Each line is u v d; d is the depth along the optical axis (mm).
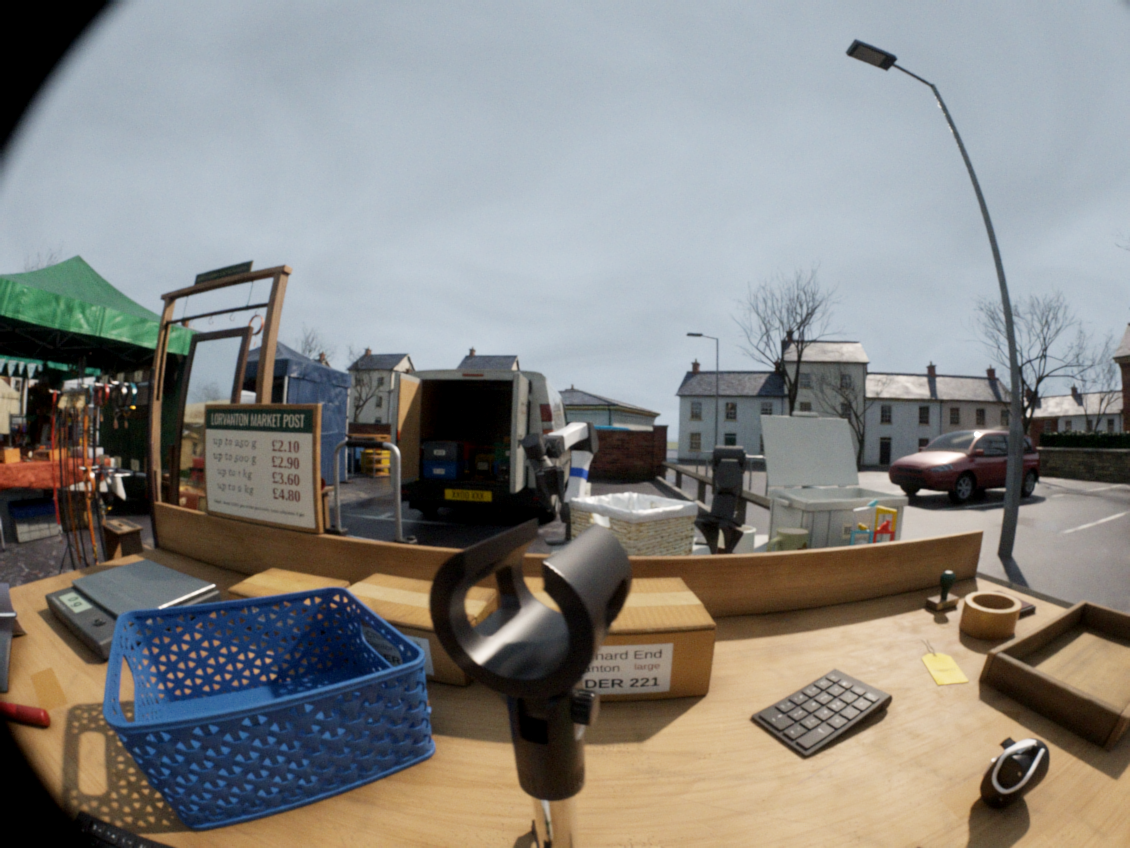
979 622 428
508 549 111
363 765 206
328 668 346
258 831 104
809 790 229
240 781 120
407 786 216
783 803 219
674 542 1110
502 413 6318
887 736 278
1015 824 105
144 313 2389
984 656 372
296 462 572
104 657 156
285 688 287
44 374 1425
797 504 1266
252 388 6657
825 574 637
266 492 565
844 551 640
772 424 1619
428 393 4990
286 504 569
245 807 117
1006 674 286
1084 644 291
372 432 10041
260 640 287
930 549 657
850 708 320
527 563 598
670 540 1095
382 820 170
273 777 143
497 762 271
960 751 220
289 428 571
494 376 4399
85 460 842
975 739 228
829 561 637
